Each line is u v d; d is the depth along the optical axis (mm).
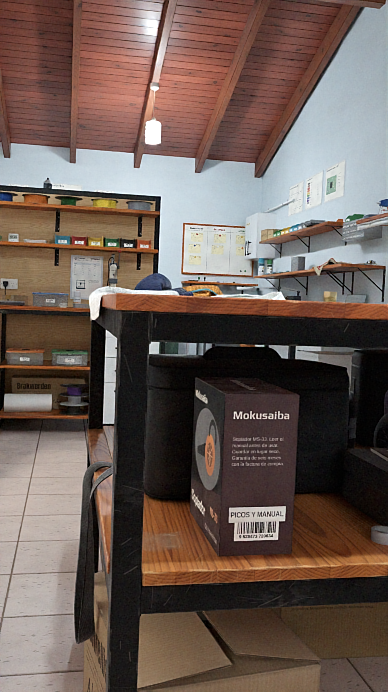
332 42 5660
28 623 1846
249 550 955
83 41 5821
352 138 5444
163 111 6866
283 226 7139
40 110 6807
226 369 1208
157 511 1140
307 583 929
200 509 1065
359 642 1728
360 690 1585
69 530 2602
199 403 1093
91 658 1381
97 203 4693
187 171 7788
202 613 1329
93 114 6898
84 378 4755
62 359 4465
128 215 4869
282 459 956
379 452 1197
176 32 5734
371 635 1731
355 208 5350
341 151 5659
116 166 7631
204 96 6635
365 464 1162
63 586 2093
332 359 4239
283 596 924
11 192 4744
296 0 5399
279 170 7330
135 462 872
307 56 6072
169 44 5880
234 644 1117
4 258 4766
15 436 4316
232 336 885
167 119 7008
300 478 1259
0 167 7393
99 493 1232
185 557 938
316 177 6209
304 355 4464
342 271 5321
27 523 2663
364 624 1727
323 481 1273
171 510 1148
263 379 1224
